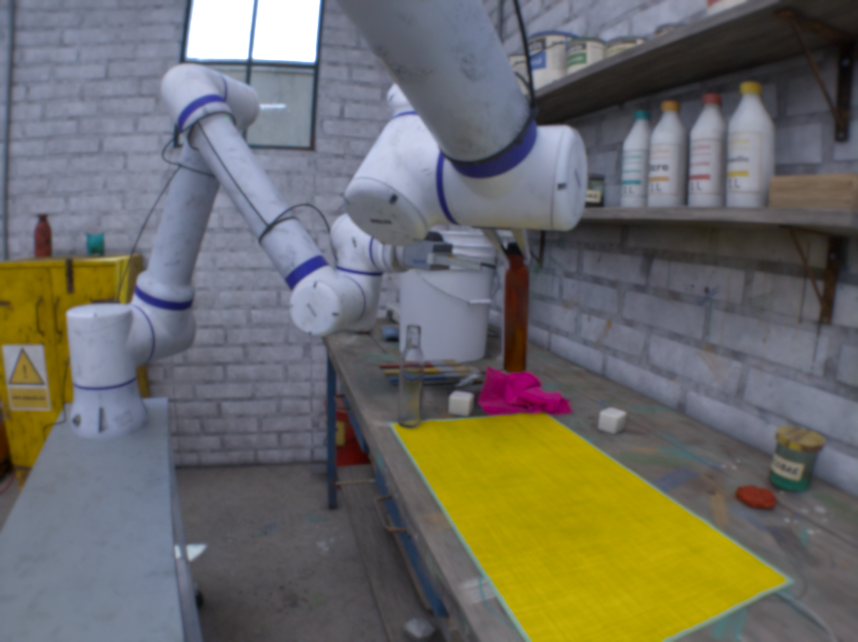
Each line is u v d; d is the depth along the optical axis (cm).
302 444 250.4
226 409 236.3
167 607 52.3
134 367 106.9
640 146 97.6
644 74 93.7
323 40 217.1
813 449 60.7
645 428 92.7
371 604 150.9
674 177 88.1
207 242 220.4
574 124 141.1
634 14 109.2
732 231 87.8
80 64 186.8
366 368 129.7
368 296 96.1
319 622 140.3
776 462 65.8
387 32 28.5
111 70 191.8
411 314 139.8
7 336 161.9
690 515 59.8
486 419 96.3
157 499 77.3
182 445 233.1
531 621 42.2
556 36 121.8
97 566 57.1
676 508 62.0
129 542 64.1
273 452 246.9
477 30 29.9
